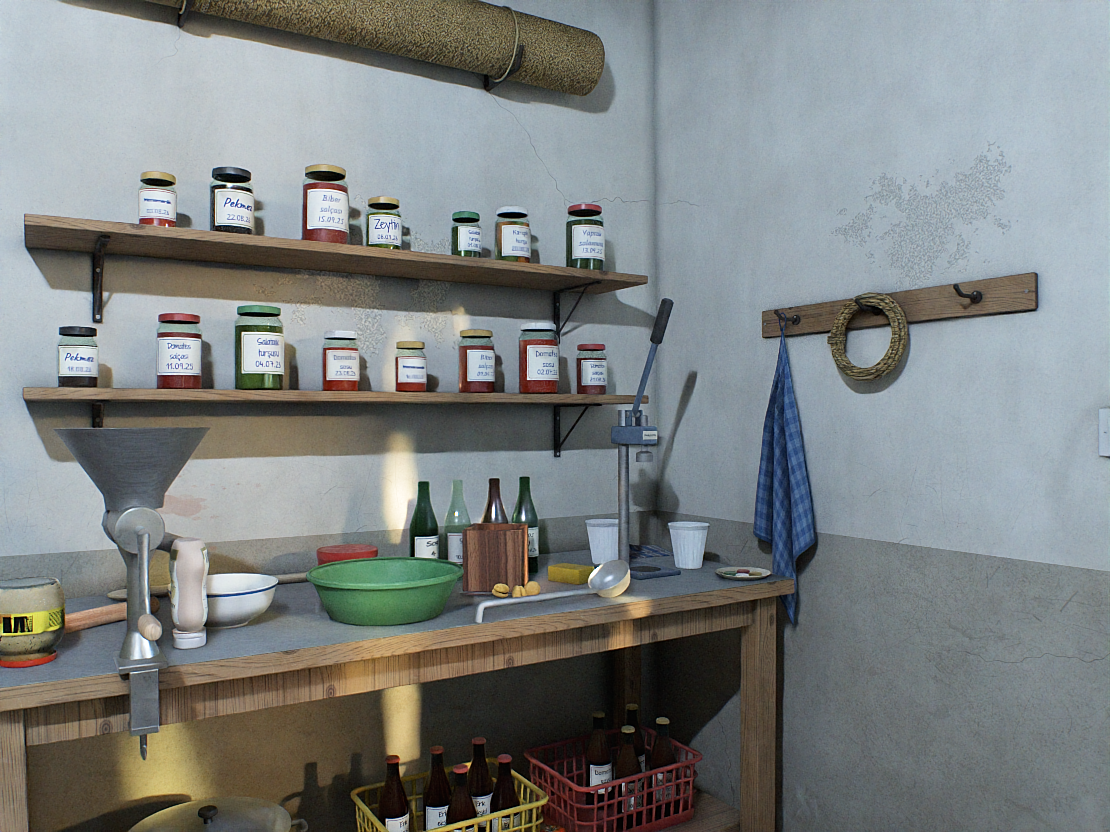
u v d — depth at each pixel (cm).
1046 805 160.1
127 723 131.2
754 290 226.8
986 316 171.4
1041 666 161.5
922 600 183.9
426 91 223.0
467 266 202.9
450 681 225.7
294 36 205.0
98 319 181.8
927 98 182.3
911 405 186.3
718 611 195.1
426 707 222.1
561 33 223.1
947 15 177.8
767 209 222.7
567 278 221.0
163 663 128.7
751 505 227.9
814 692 209.3
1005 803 167.1
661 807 201.5
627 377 256.5
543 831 191.8
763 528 213.4
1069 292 157.2
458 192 227.7
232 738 196.6
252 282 199.8
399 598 154.4
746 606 199.7
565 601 177.6
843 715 201.7
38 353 176.7
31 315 176.0
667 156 257.3
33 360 176.2
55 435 178.3
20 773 122.2
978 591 172.8
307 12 190.8
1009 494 167.3
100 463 128.3
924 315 181.7
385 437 216.8
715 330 239.7
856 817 198.1
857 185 198.3
